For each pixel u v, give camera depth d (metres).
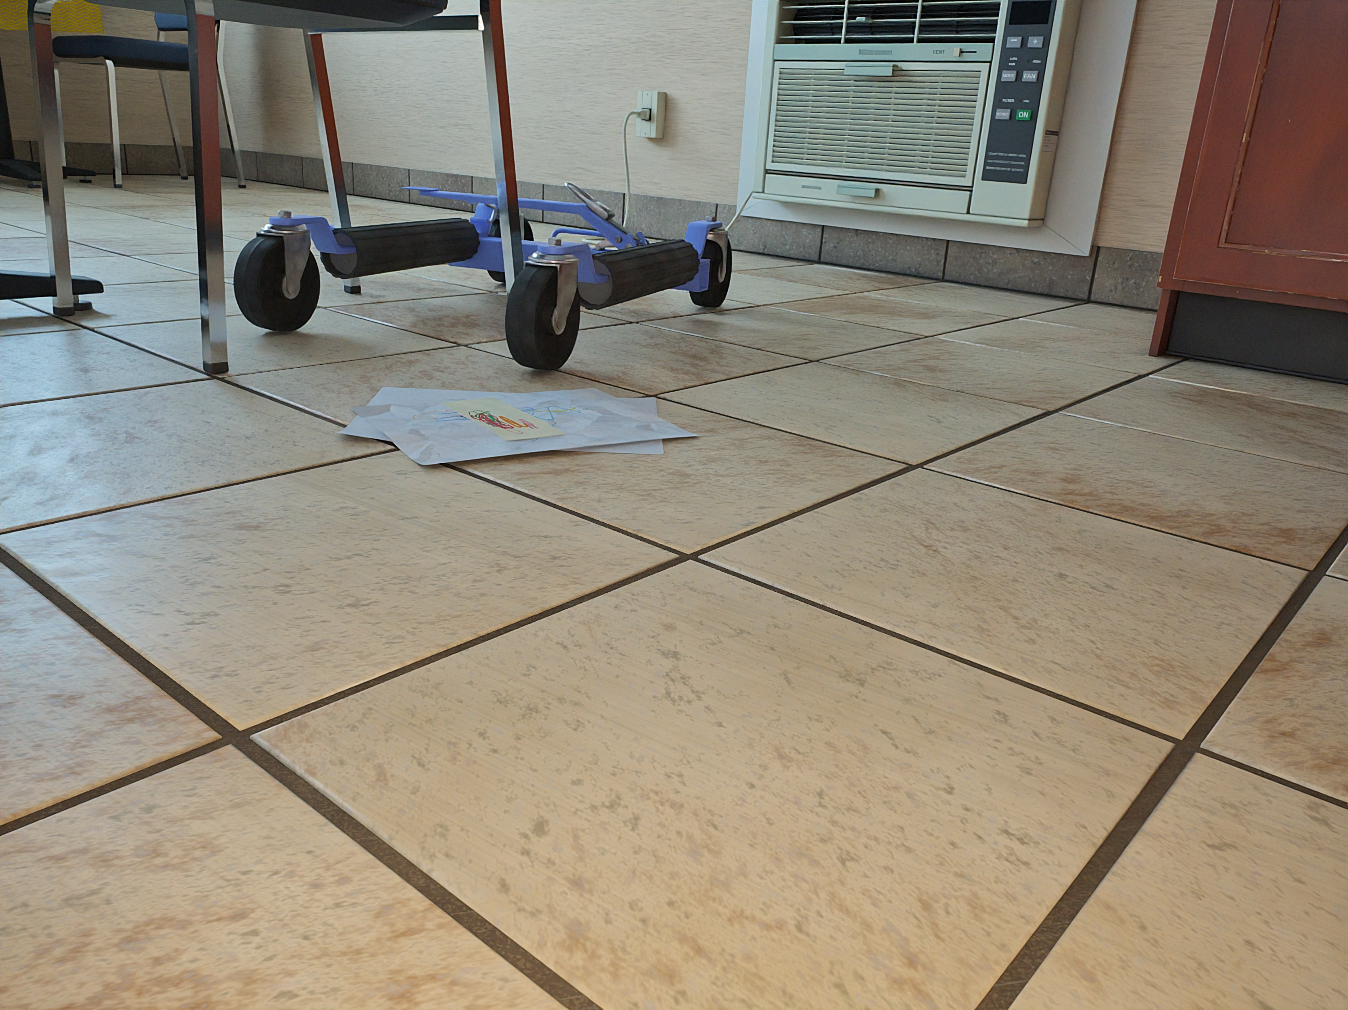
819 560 0.738
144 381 1.096
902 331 1.698
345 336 1.382
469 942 0.375
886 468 0.962
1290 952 0.395
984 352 1.554
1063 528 0.834
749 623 0.636
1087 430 1.142
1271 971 0.385
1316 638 0.665
